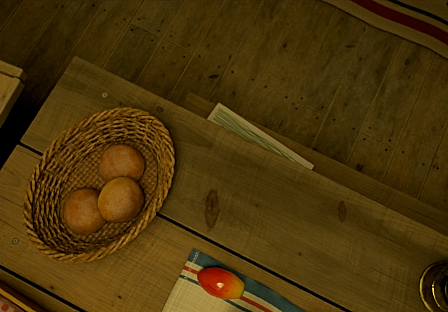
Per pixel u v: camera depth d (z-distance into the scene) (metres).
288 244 0.808
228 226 0.813
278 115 1.674
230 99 1.685
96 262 0.791
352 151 1.654
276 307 0.780
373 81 1.720
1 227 0.801
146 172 0.827
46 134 0.846
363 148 1.652
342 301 0.787
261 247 0.806
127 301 0.776
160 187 0.749
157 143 0.815
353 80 1.719
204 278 0.748
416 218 1.140
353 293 0.791
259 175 0.838
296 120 1.672
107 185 0.753
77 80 0.874
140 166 0.798
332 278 0.796
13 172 0.826
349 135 1.664
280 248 0.806
